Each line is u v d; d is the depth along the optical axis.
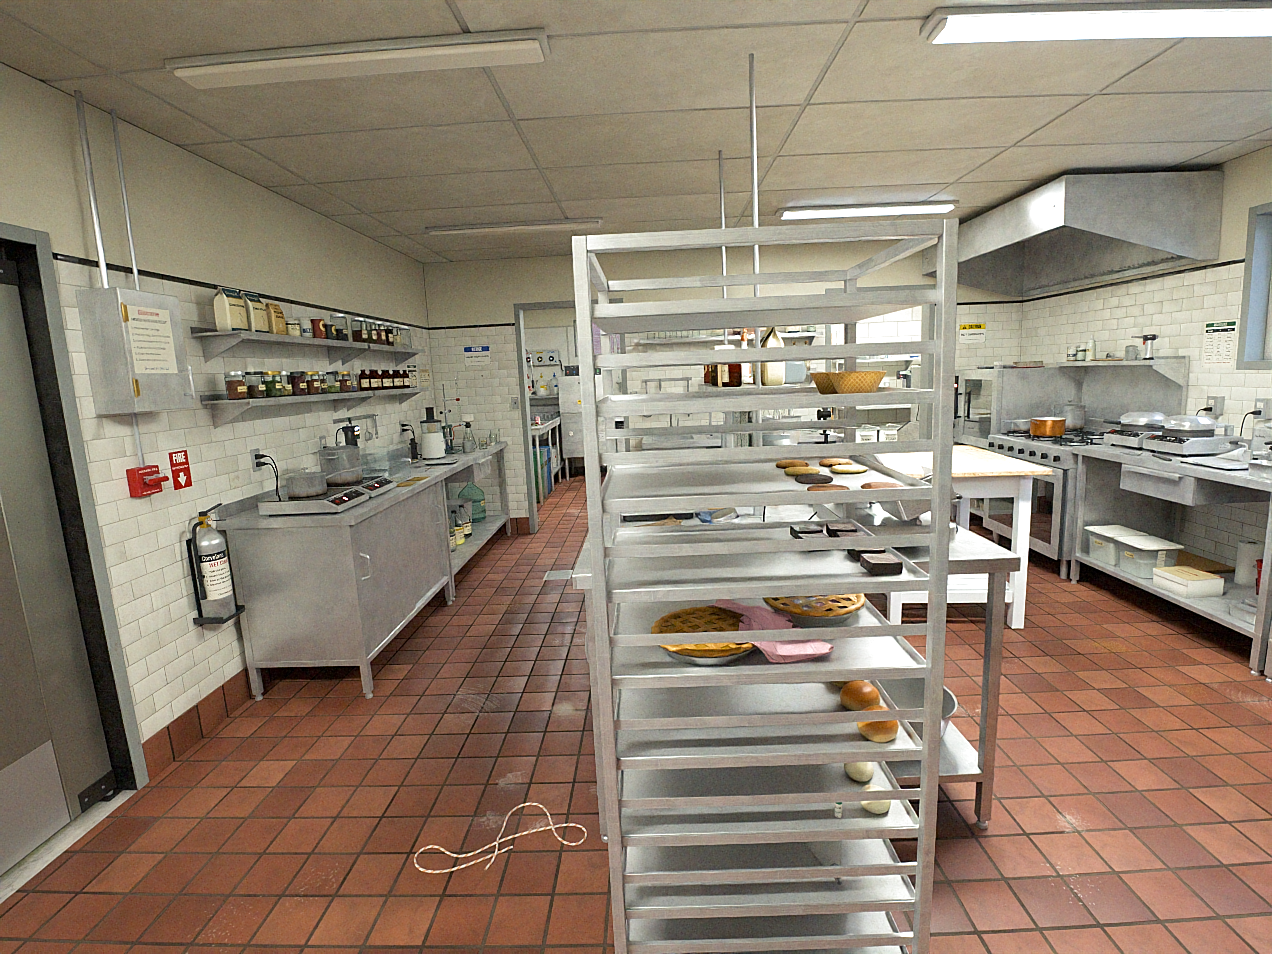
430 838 1.931
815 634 1.111
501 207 3.765
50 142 1.966
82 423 2.060
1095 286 4.432
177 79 1.993
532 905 1.665
